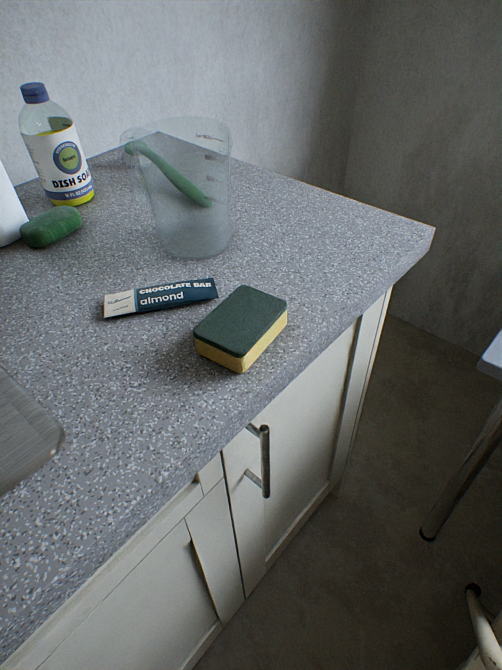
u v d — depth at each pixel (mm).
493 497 1272
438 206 1437
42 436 398
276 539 972
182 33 871
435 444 1397
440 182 1390
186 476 397
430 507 1256
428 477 1320
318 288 537
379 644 1037
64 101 763
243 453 579
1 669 403
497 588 1111
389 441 1409
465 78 1195
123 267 583
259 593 1118
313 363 643
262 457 528
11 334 498
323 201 689
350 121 1466
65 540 335
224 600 844
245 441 565
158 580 579
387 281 573
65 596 337
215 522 618
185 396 426
